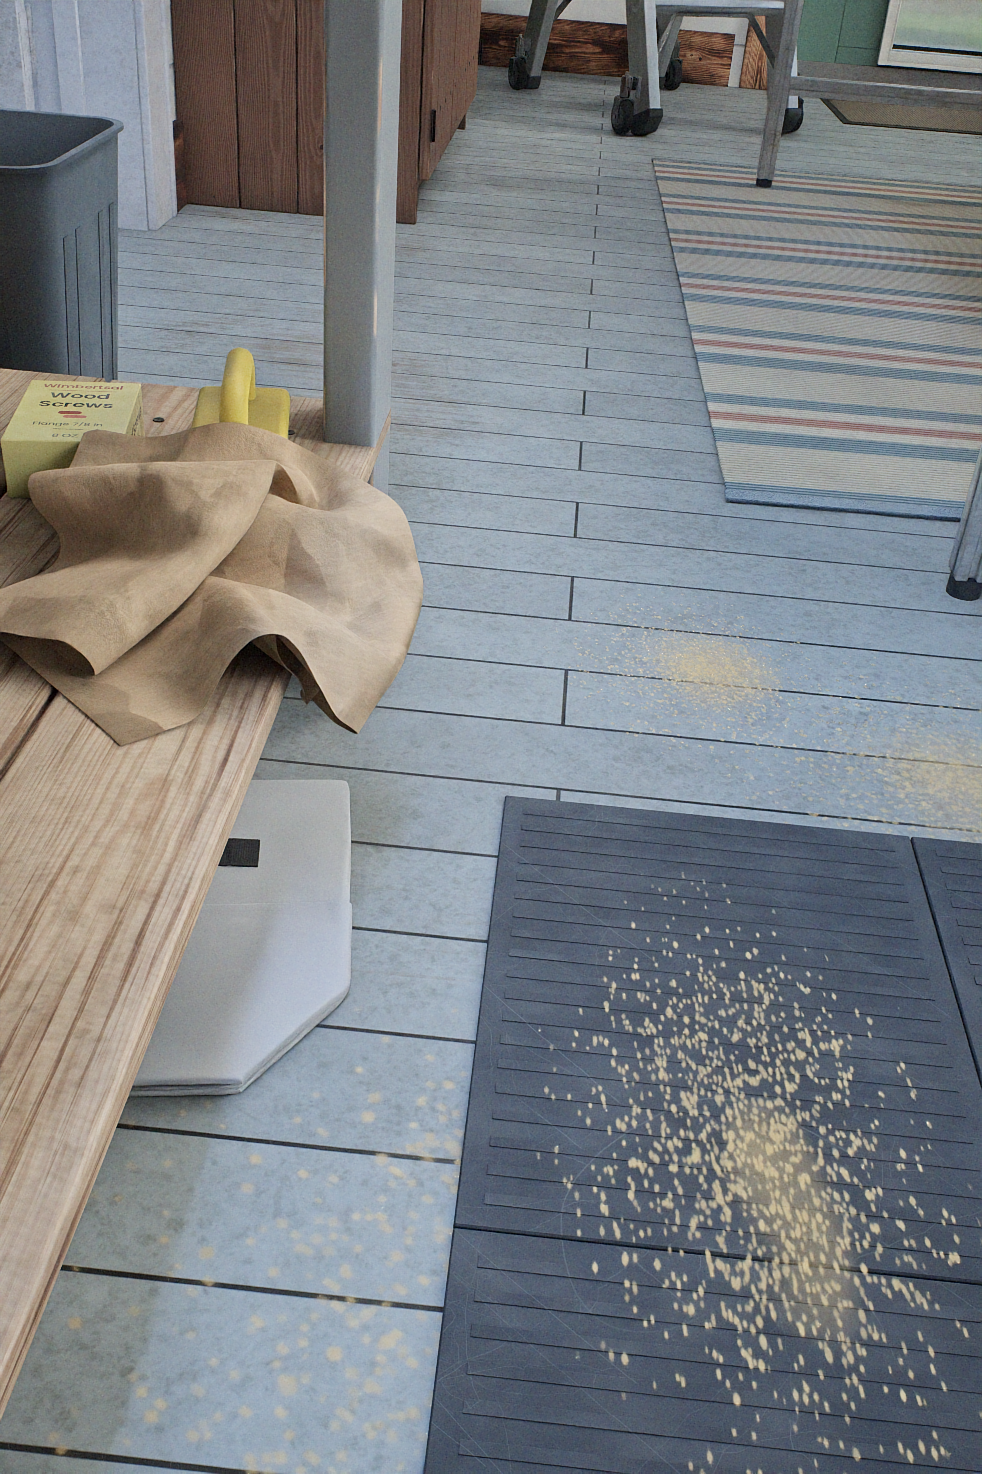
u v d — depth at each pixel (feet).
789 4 8.900
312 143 7.833
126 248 7.204
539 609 4.203
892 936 3.019
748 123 11.723
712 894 3.096
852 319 6.984
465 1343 2.145
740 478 5.139
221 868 3.008
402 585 2.745
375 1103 2.552
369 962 2.863
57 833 2.014
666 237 8.201
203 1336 2.142
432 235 7.862
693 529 4.766
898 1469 2.025
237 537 2.550
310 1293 2.217
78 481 2.607
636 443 5.401
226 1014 2.628
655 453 5.327
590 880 3.111
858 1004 2.836
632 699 3.804
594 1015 2.757
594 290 7.153
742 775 3.532
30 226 3.565
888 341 6.711
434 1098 2.572
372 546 2.711
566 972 2.855
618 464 5.209
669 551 4.607
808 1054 2.709
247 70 7.653
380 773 3.429
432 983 2.825
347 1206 2.360
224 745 2.231
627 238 8.116
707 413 5.738
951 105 9.170
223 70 7.663
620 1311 2.208
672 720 3.728
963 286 7.674
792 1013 2.801
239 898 2.932
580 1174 2.427
